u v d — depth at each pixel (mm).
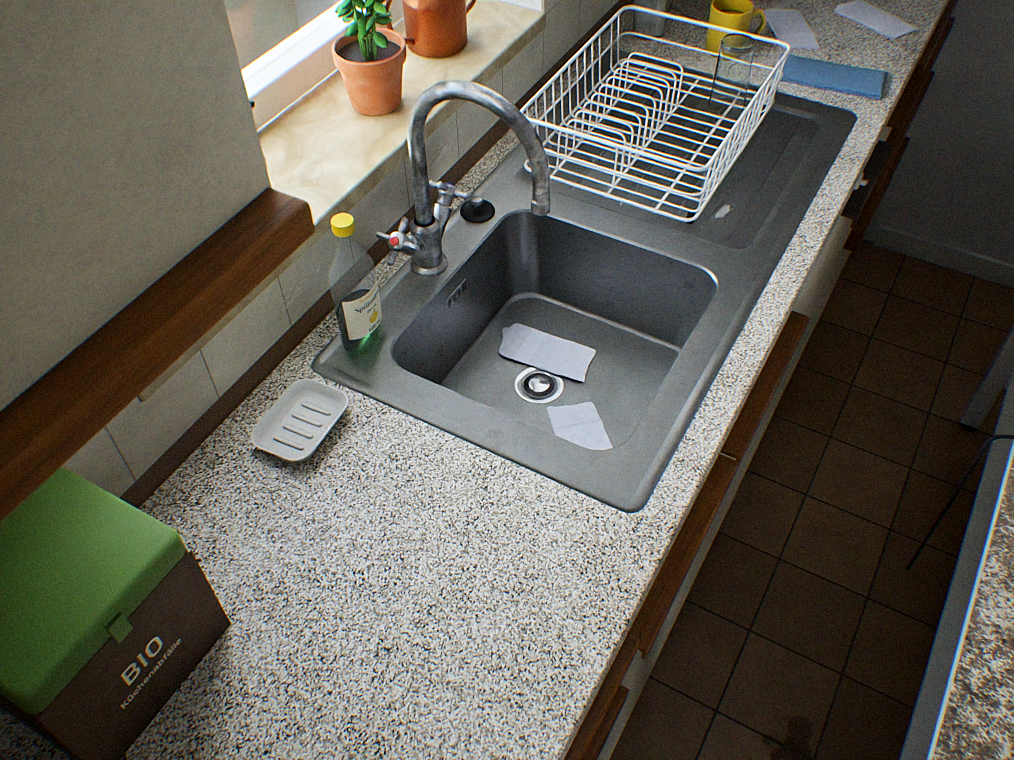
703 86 1654
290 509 1086
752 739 1786
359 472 1120
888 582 2008
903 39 1795
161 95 493
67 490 879
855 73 1696
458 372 1455
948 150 2464
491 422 1166
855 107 1638
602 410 1397
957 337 2499
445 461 1129
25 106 424
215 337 1122
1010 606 1208
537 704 923
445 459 1131
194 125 522
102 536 844
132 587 812
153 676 891
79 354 502
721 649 1911
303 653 964
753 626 1944
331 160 1303
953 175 2504
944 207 2580
